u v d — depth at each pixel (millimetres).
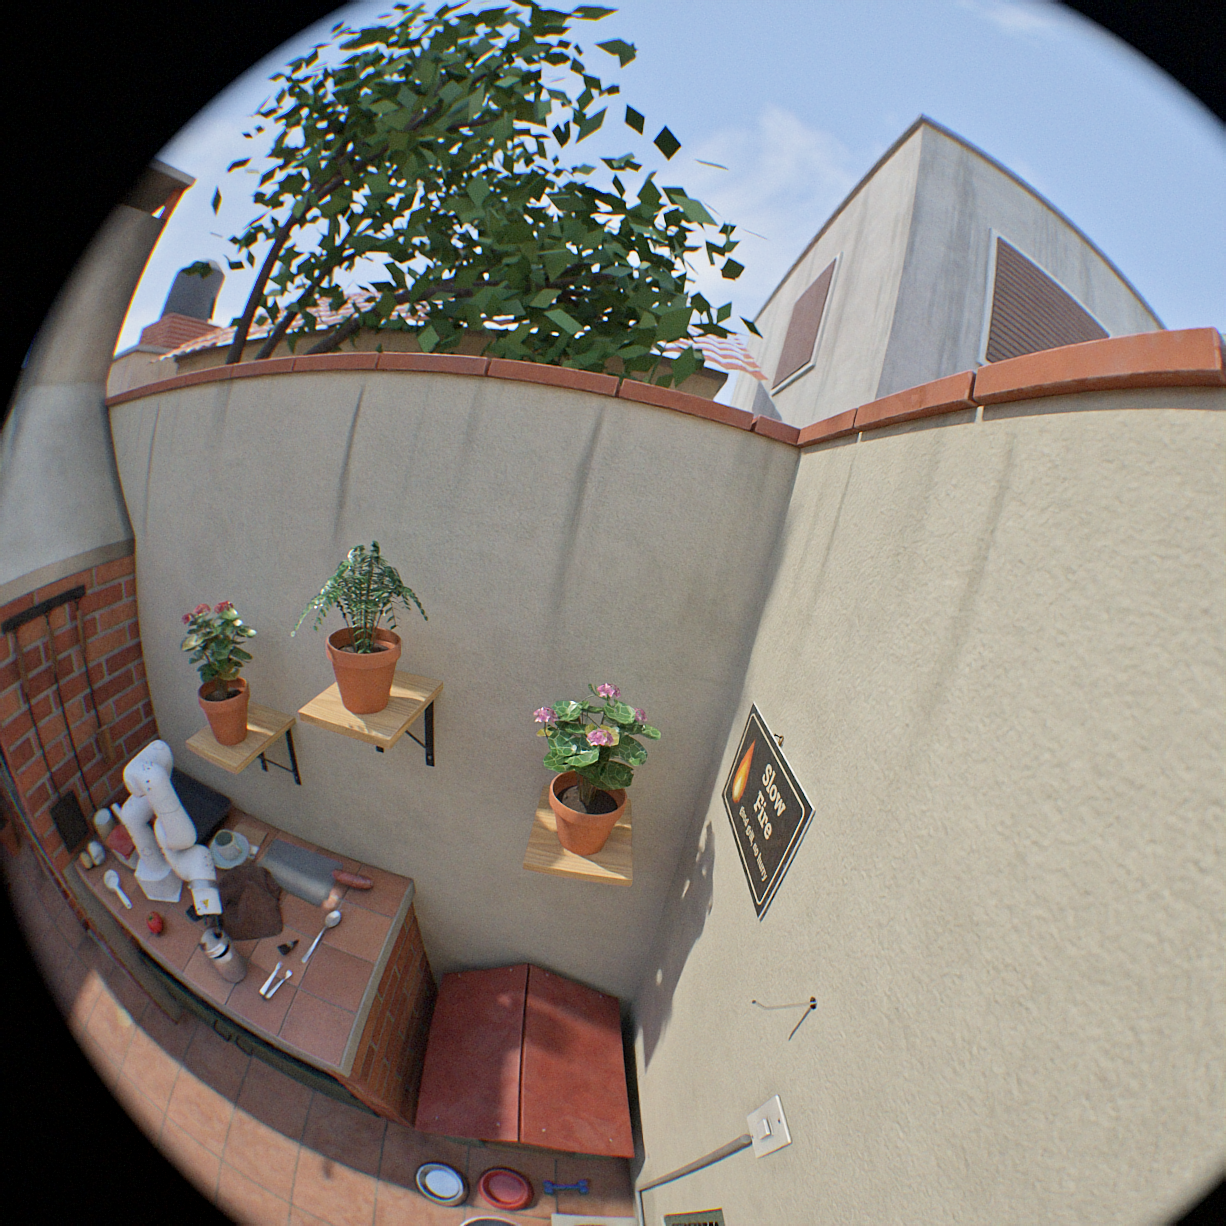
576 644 850
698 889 857
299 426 600
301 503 656
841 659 516
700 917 802
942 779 314
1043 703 235
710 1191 368
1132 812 153
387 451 668
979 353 1946
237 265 835
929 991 247
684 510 799
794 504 769
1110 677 187
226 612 579
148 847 395
